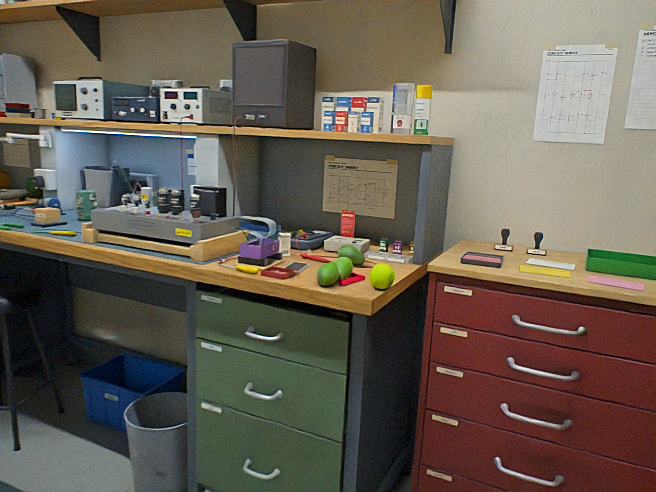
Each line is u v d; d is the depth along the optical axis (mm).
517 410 1428
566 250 1754
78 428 2272
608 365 1310
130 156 2485
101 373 2396
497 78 1760
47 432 2232
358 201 2011
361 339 1366
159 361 2553
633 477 1327
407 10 1851
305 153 2079
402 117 1650
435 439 1548
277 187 2161
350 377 1399
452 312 1462
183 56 2301
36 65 2711
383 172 1948
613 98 1624
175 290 2452
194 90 1941
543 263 1528
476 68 1783
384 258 1693
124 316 2731
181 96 1969
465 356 1467
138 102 2073
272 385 1505
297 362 1463
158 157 2411
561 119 1693
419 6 1831
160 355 2663
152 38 2358
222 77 2231
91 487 1906
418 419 1564
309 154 2072
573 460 1385
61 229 1941
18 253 2529
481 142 1816
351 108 1873
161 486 1826
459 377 1484
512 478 1465
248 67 1862
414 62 1870
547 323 1357
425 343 1514
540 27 1679
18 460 2038
